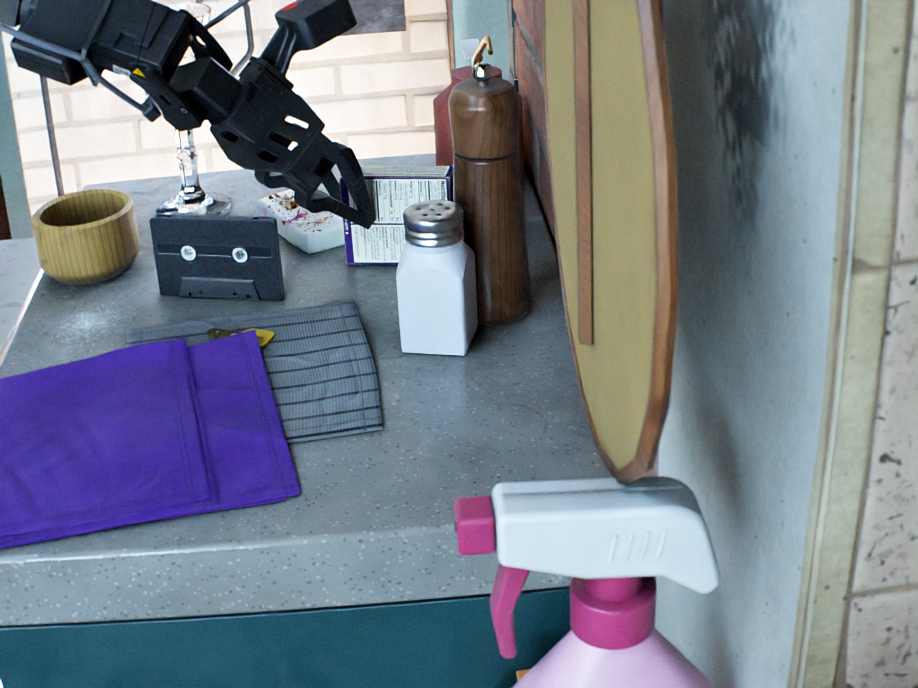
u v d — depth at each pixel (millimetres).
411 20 2342
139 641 762
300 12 947
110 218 1029
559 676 516
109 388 883
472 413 848
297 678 784
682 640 681
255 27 2318
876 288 389
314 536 740
